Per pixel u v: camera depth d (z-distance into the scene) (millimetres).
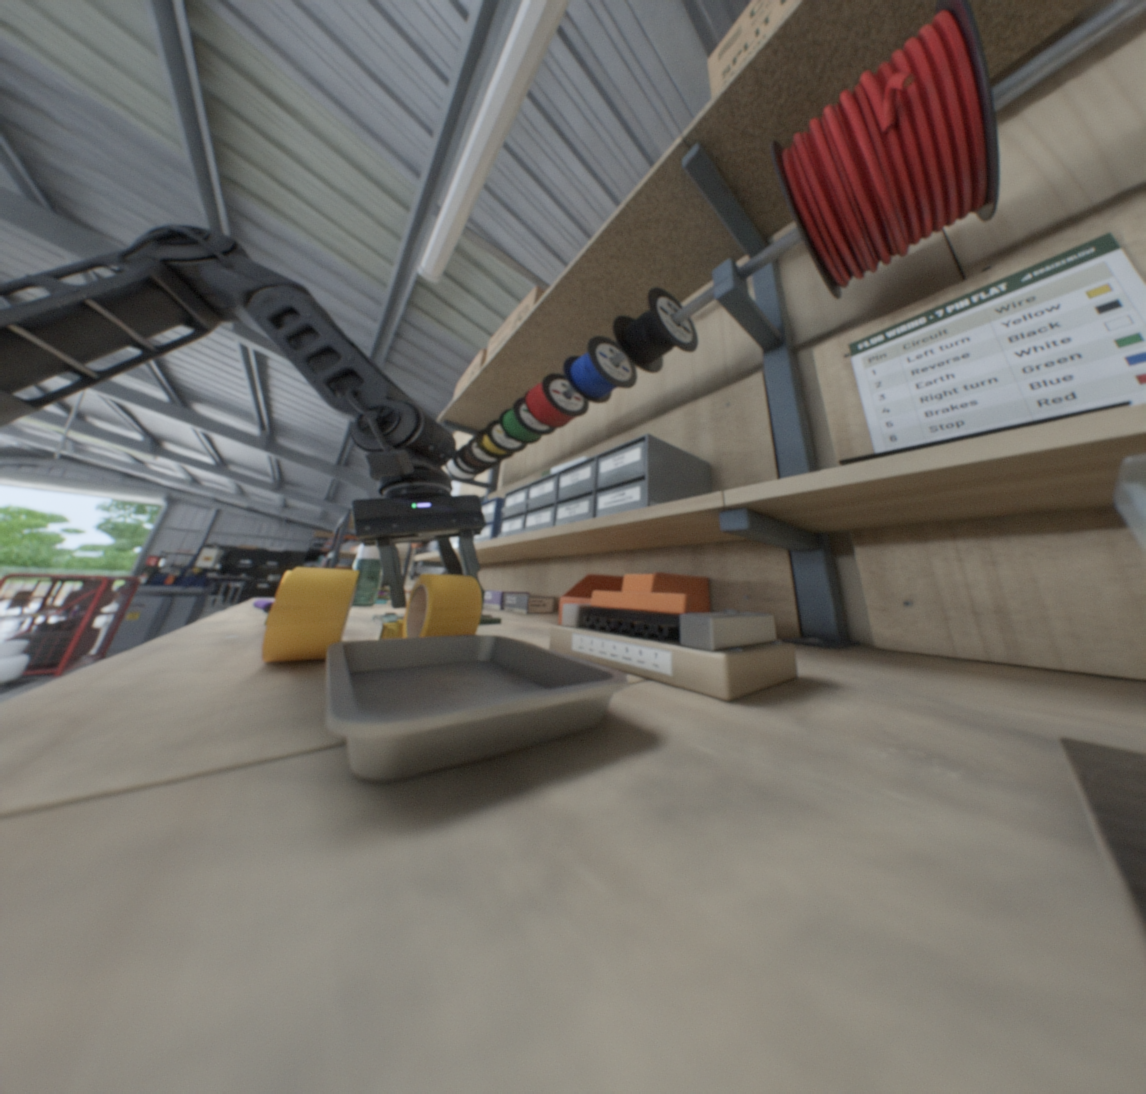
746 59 435
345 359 364
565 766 107
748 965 51
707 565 572
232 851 69
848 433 461
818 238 370
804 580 456
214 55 1280
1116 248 325
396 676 195
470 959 51
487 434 993
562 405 791
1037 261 365
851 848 76
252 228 1898
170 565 8972
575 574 840
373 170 1528
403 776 95
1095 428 180
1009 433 203
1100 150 393
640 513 422
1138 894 55
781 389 550
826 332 582
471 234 1007
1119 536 286
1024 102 457
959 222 478
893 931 57
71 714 133
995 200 319
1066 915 61
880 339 459
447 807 85
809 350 597
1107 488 250
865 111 308
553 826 80
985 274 395
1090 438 181
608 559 763
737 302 490
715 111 476
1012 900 64
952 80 273
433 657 229
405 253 1818
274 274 434
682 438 686
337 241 1873
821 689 208
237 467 6486
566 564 880
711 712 160
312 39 1196
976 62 260
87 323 389
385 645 217
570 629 287
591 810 86
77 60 1370
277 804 84
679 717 152
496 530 874
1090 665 282
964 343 392
